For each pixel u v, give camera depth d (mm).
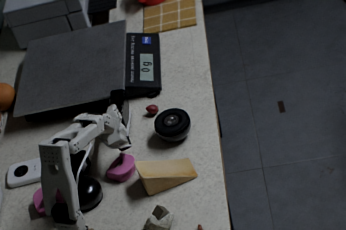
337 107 2475
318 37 2799
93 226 1207
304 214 2175
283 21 2948
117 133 1204
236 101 2660
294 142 2413
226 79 2774
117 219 1202
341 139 2358
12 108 1538
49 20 1625
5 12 1609
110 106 1277
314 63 2688
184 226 1146
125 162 1264
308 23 2887
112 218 1207
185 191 1202
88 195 1217
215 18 3113
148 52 1489
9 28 1810
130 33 1542
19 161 1396
